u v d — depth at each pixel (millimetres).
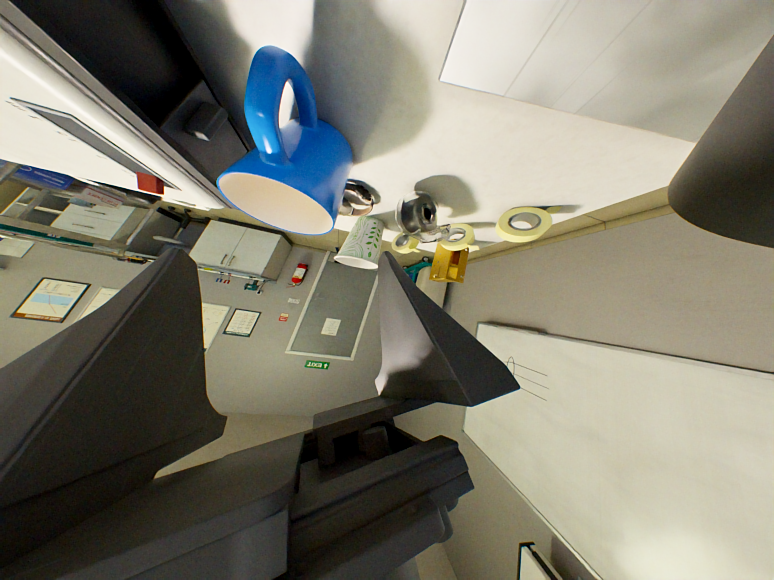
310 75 133
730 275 727
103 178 183
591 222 1188
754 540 546
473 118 143
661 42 86
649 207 980
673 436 714
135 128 115
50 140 134
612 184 180
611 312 1001
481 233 327
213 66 138
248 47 123
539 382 1184
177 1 108
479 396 53
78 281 2354
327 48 117
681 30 82
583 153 155
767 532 535
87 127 111
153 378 53
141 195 308
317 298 2971
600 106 113
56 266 2337
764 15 75
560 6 81
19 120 118
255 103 94
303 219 206
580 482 888
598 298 1070
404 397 89
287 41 117
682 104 106
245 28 114
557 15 83
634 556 704
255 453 59
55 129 120
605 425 877
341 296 3065
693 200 52
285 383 2632
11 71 84
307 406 2635
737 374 646
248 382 2537
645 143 140
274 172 122
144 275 54
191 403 70
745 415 613
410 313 72
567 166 170
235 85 149
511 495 1130
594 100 110
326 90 141
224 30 117
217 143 160
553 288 1314
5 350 2090
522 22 87
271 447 61
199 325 74
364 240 315
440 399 63
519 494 1080
